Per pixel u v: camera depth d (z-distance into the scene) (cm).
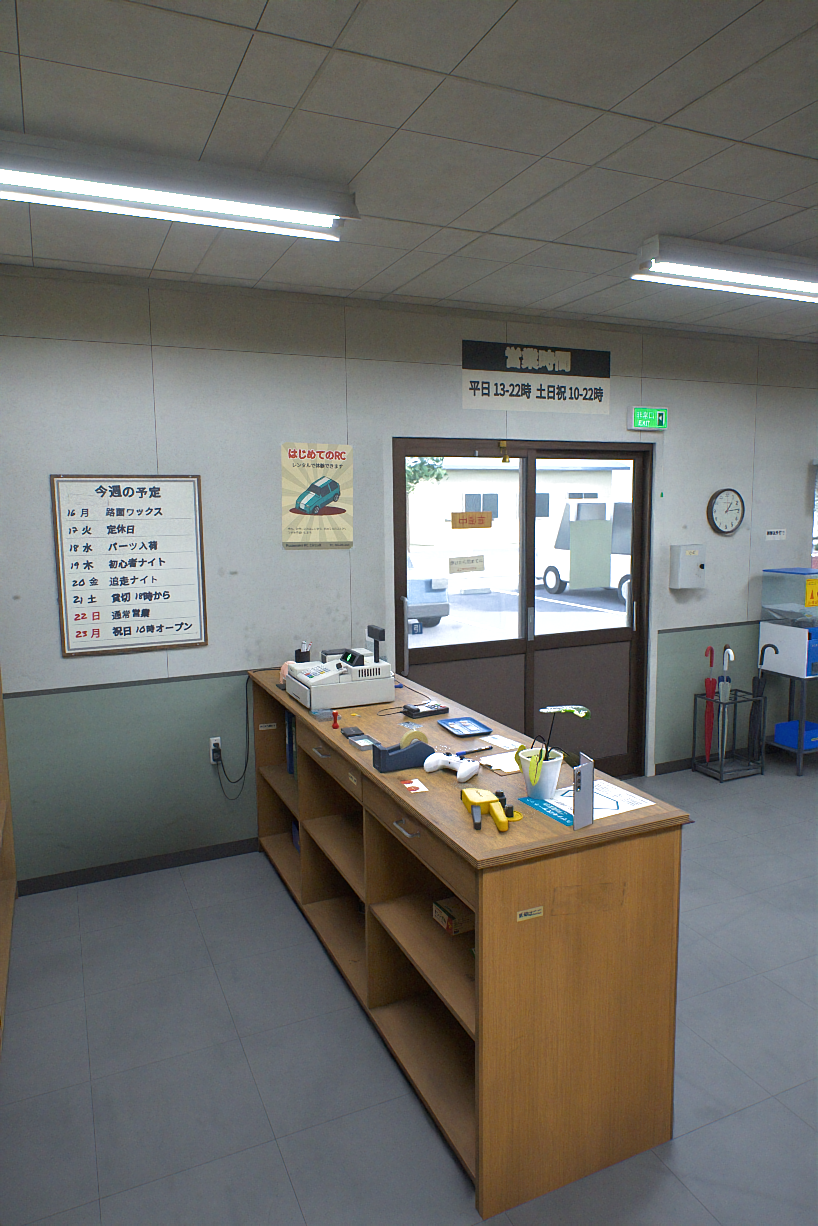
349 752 254.1
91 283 335.9
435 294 376.4
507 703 449.4
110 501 347.5
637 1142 207.8
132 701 361.5
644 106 199.3
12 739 342.9
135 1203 195.7
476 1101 188.9
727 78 186.6
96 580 348.7
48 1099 230.5
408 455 407.0
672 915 204.0
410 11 159.6
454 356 407.9
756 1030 256.3
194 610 367.4
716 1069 239.0
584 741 480.3
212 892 352.6
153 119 202.7
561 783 223.7
